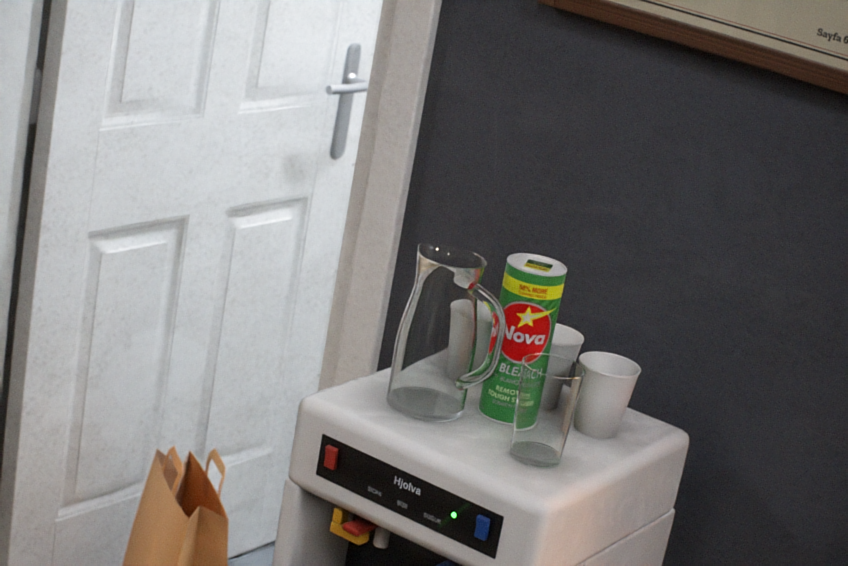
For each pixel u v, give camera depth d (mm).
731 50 2019
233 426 3673
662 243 2136
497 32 2220
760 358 2085
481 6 2228
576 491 1880
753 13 2010
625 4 2103
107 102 3104
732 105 2054
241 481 3752
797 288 2043
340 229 3743
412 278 2355
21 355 3139
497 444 1951
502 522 1855
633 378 1996
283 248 3615
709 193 2089
